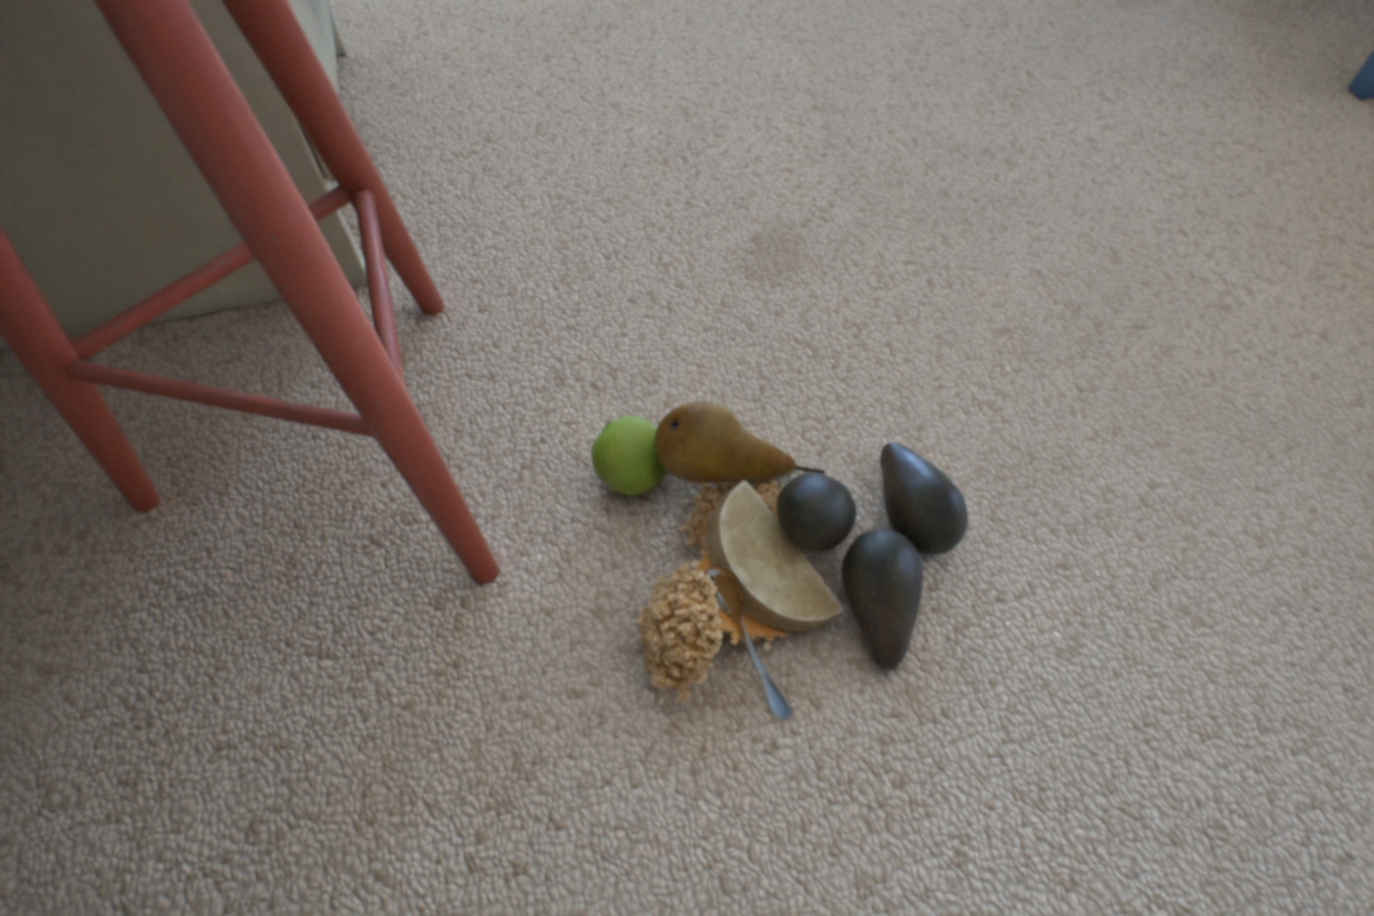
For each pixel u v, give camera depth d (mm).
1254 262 1009
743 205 1044
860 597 737
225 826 680
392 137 1096
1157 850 682
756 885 665
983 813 694
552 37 1208
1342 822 695
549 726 724
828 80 1169
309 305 525
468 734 719
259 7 596
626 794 697
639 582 791
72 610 769
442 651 755
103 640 755
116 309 906
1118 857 679
